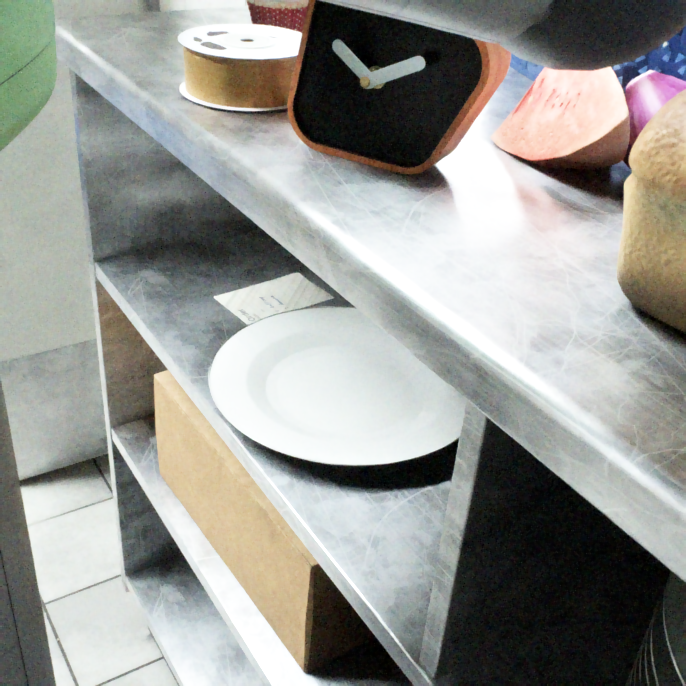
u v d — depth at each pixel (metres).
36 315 1.558
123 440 1.183
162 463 1.103
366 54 0.573
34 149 1.407
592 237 0.527
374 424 0.814
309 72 0.602
